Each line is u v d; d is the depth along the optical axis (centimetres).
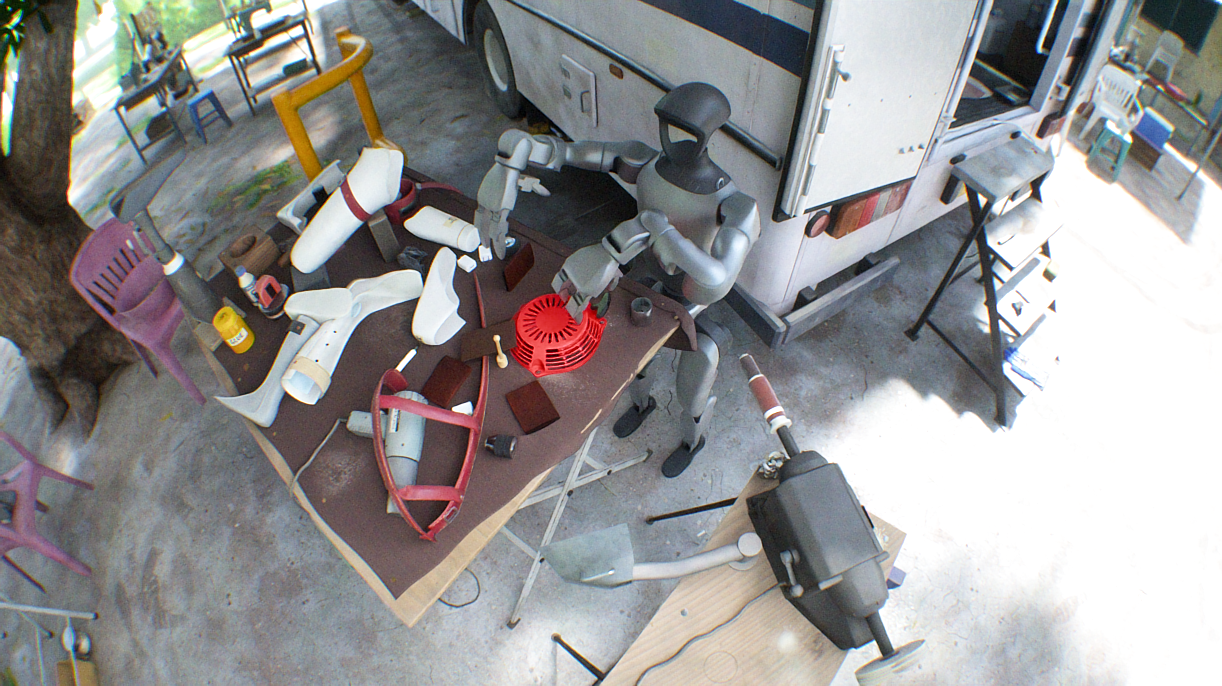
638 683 74.0
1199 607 122.4
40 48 95.6
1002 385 182.6
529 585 137.8
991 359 210.2
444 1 314.1
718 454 184.6
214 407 189.2
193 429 181.4
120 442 172.4
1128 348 214.8
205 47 616.1
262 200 284.0
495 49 306.4
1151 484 164.7
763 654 77.6
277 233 130.9
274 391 92.9
